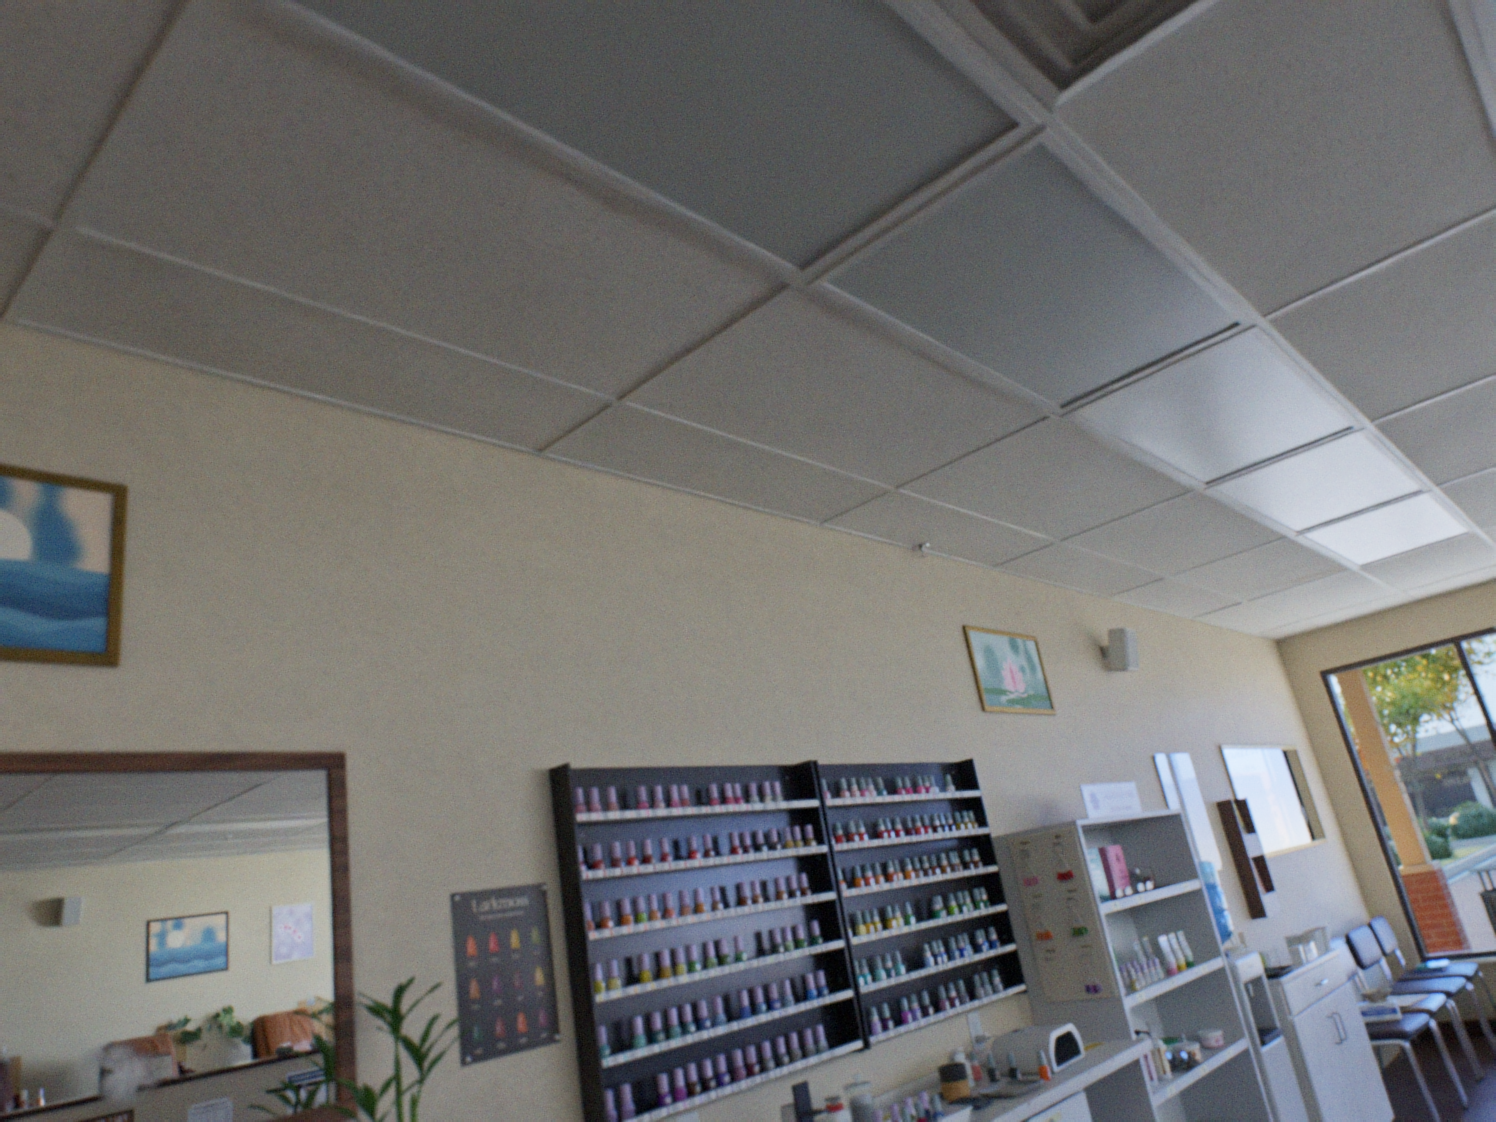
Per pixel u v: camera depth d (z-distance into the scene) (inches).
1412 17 70.45
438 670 93.07
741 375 102.07
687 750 112.31
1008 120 73.55
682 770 110.45
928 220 83.11
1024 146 76.06
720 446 116.41
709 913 102.70
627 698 108.54
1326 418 139.03
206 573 80.81
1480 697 266.49
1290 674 296.81
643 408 104.91
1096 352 109.74
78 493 75.61
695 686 116.65
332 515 90.61
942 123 72.73
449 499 100.50
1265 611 257.65
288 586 85.39
